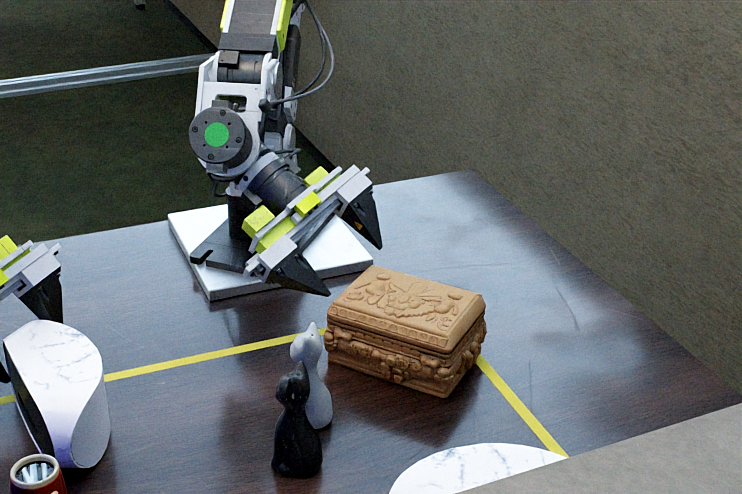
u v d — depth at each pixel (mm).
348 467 1010
